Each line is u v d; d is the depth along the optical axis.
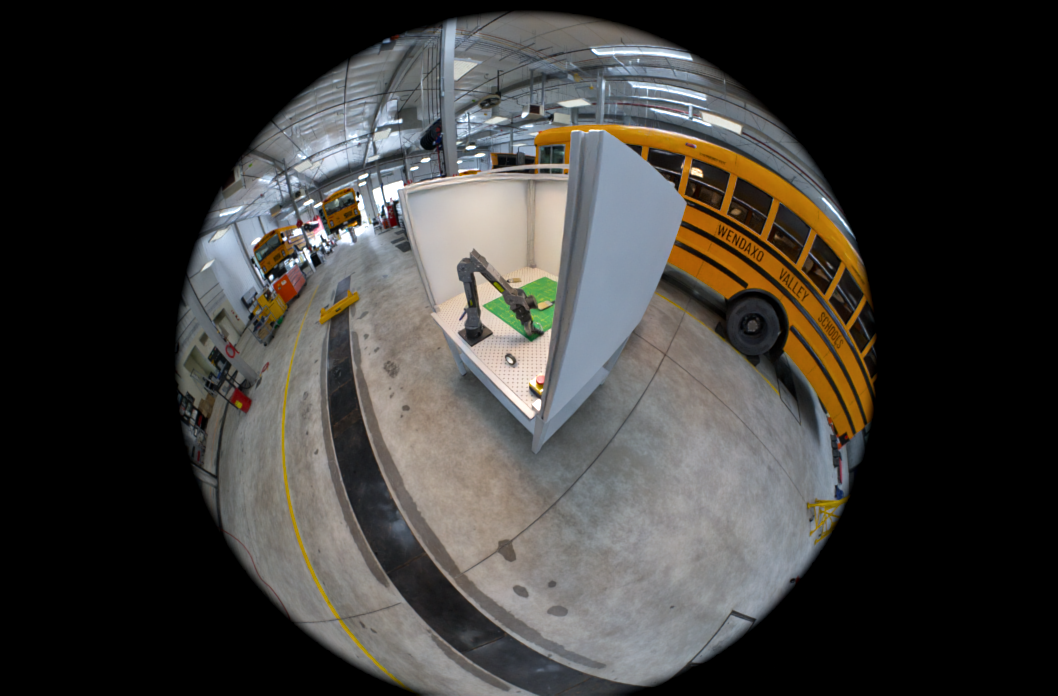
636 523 0.943
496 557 0.844
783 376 1.665
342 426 1.346
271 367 1.739
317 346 2.067
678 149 1.065
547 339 0.996
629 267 0.380
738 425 1.299
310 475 0.932
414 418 1.480
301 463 0.969
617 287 0.395
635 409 1.547
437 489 1.129
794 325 0.958
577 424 1.483
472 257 0.656
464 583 0.687
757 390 1.552
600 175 0.145
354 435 1.305
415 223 0.764
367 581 0.491
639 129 1.213
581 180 0.169
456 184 0.752
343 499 0.908
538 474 1.239
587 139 0.122
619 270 0.345
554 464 1.284
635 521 0.955
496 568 0.789
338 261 5.684
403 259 4.029
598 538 0.912
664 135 1.038
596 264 0.263
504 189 0.954
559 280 0.294
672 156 1.900
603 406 1.579
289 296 3.368
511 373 0.860
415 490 1.101
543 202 1.088
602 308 0.399
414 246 0.818
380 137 2.786
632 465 1.238
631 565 0.730
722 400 1.527
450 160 2.413
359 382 1.682
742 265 1.420
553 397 0.549
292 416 1.270
